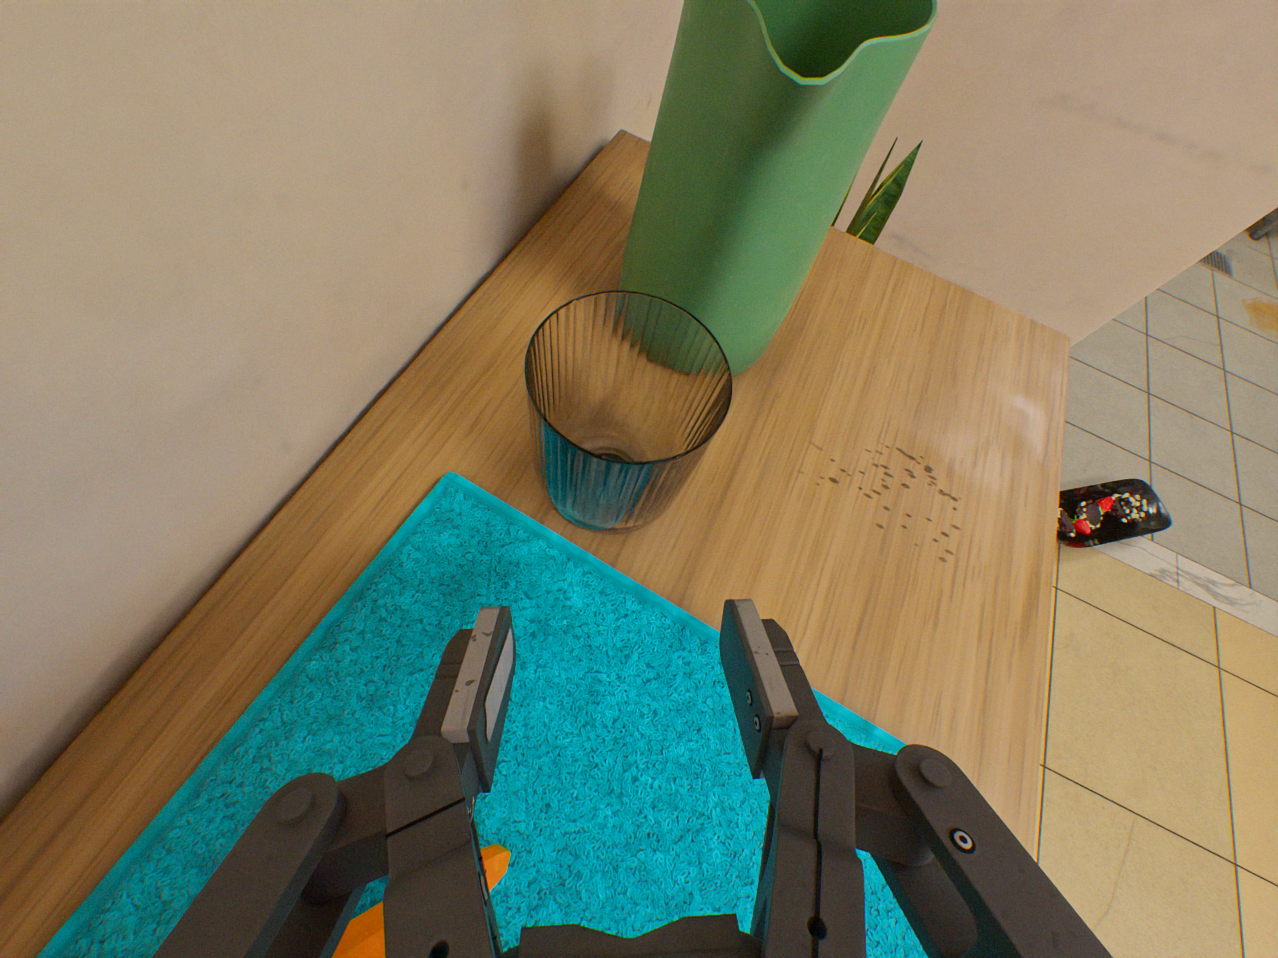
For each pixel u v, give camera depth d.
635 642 0.229
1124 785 1.102
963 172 0.790
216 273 0.168
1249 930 1.020
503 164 0.291
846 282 0.357
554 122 0.320
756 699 0.103
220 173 0.155
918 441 0.308
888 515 0.282
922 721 0.238
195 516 0.206
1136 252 0.778
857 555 0.269
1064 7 0.610
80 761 0.185
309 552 0.227
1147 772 1.122
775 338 0.324
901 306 0.355
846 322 0.340
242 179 0.162
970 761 0.234
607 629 0.229
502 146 0.282
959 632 0.260
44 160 0.119
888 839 0.088
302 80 0.165
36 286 0.128
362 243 0.221
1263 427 1.658
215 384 0.187
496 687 0.110
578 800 0.200
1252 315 1.912
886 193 0.630
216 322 0.176
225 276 0.172
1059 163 0.731
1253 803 1.130
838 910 0.064
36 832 0.175
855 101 0.166
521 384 0.280
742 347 0.273
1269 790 1.149
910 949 0.197
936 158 0.790
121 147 0.131
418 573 0.226
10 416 0.136
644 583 0.245
